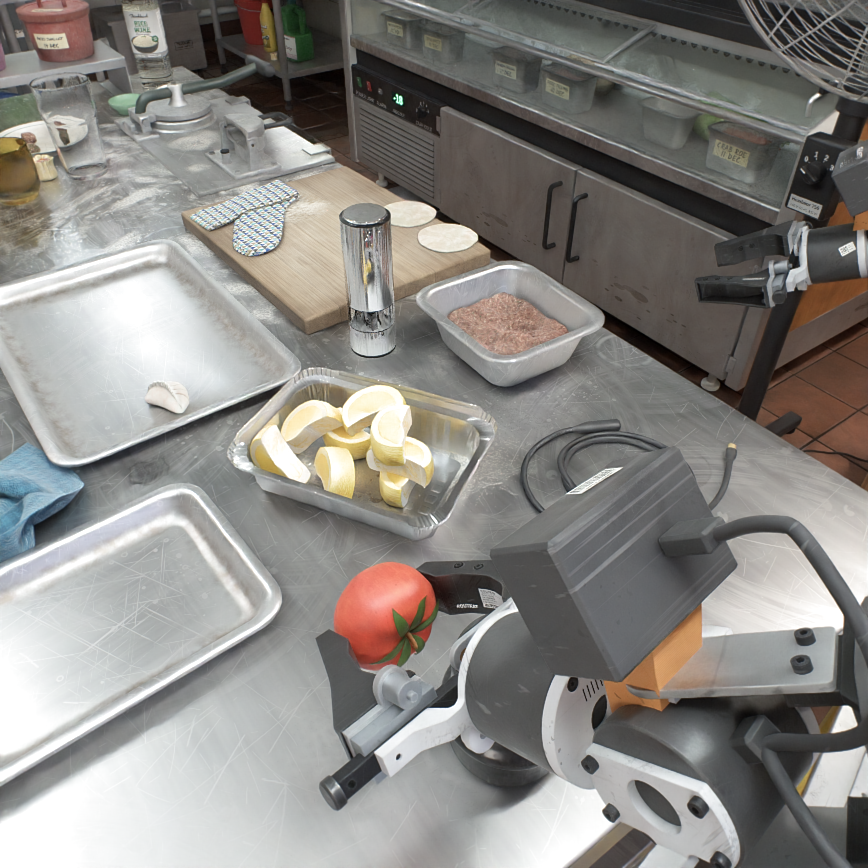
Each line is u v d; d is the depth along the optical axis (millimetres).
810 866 236
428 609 400
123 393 823
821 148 1363
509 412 797
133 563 645
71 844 476
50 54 1470
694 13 1925
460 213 2725
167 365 862
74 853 472
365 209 787
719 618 602
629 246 2119
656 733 232
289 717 540
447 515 634
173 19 4236
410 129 2797
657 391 823
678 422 784
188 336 906
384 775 308
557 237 2350
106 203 1191
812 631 227
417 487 713
